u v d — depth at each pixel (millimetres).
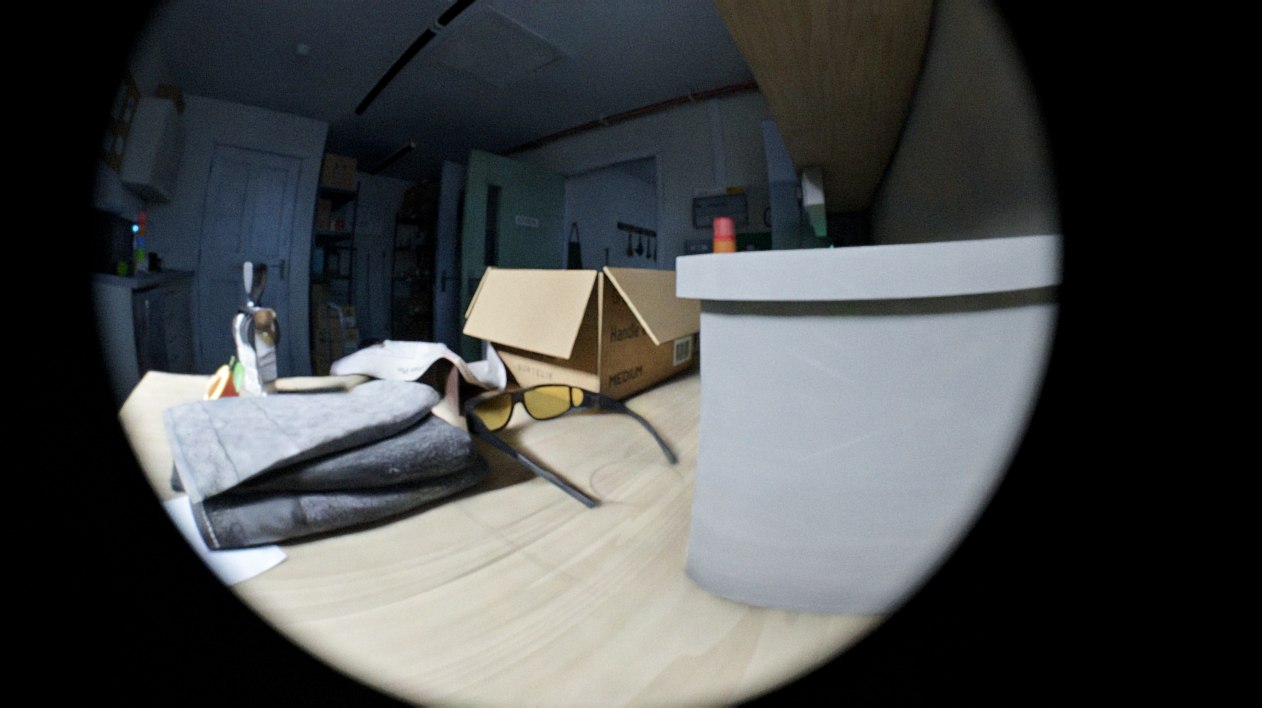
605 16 1679
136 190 1059
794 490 81
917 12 187
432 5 1517
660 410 355
